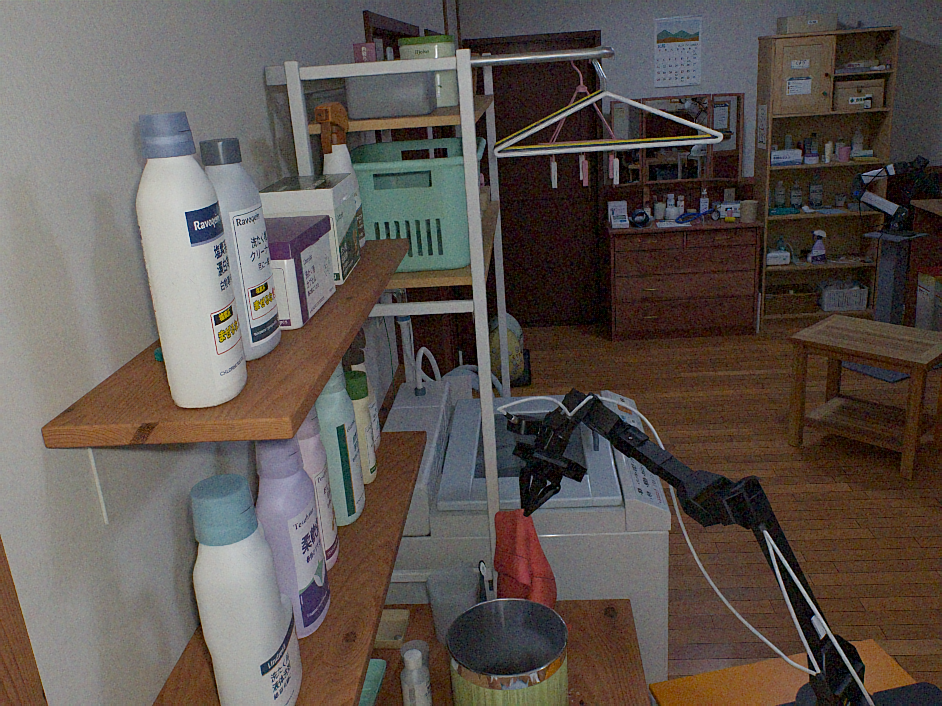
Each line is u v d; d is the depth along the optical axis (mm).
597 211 5929
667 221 5597
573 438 2079
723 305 5568
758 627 2814
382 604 1049
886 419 3930
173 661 952
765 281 5914
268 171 1378
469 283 1467
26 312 707
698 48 5465
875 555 3158
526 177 5903
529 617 1354
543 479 1425
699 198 5773
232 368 739
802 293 5891
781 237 5657
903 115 5538
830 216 5442
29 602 693
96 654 792
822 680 1208
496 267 2302
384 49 3321
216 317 715
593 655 1470
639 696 1369
